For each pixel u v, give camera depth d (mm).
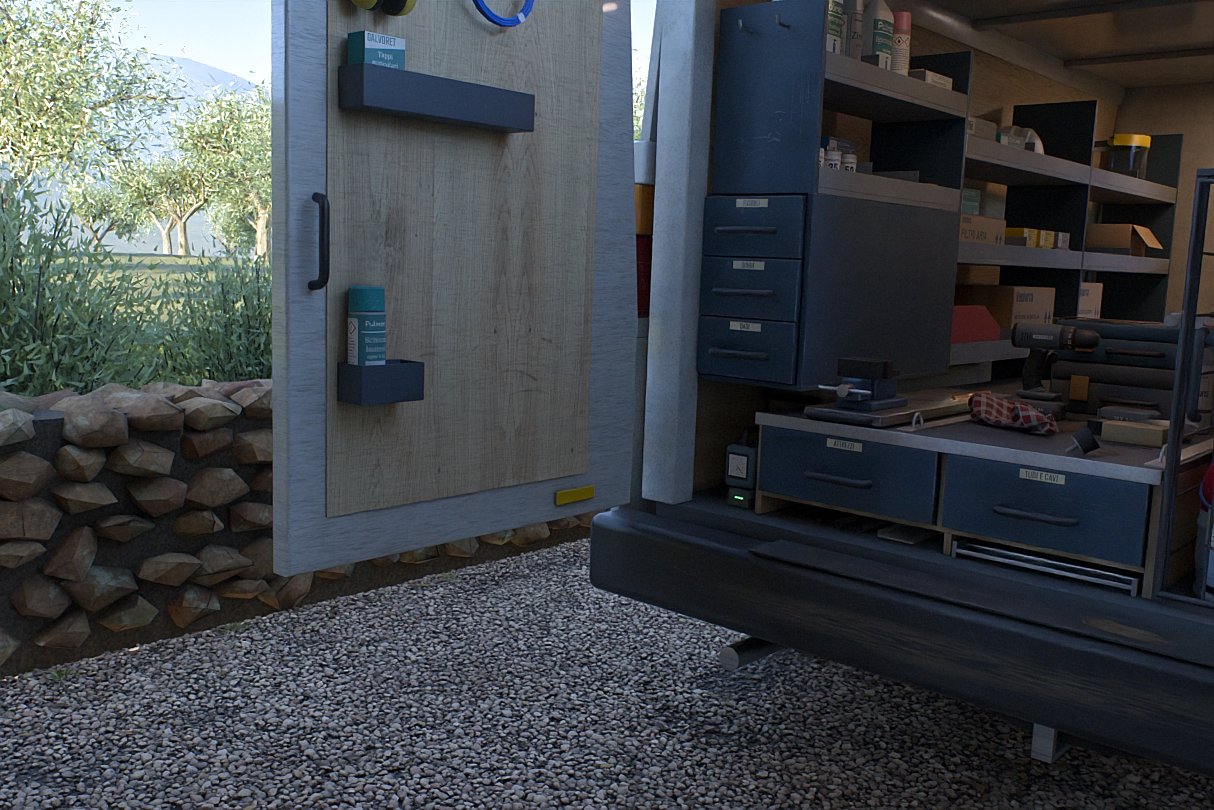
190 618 3240
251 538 3414
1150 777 2525
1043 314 3533
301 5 1815
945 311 2946
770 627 2313
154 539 3179
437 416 2129
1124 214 4510
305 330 1893
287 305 1865
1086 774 2562
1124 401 2642
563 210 2319
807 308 2429
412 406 2080
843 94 2584
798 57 2393
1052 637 1918
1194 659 1768
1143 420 2428
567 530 4495
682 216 2537
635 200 2602
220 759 2445
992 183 3859
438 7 2017
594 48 2331
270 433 3405
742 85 2495
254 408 3322
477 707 2774
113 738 2525
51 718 2648
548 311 2321
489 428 2234
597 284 2430
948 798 2419
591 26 2317
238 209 45558
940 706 2907
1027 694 1951
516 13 2158
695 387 2635
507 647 3209
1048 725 1937
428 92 1934
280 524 1928
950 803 2376
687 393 2615
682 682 3014
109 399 3155
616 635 3364
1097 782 2508
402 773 2438
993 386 3334
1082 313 3796
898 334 2762
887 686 3056
